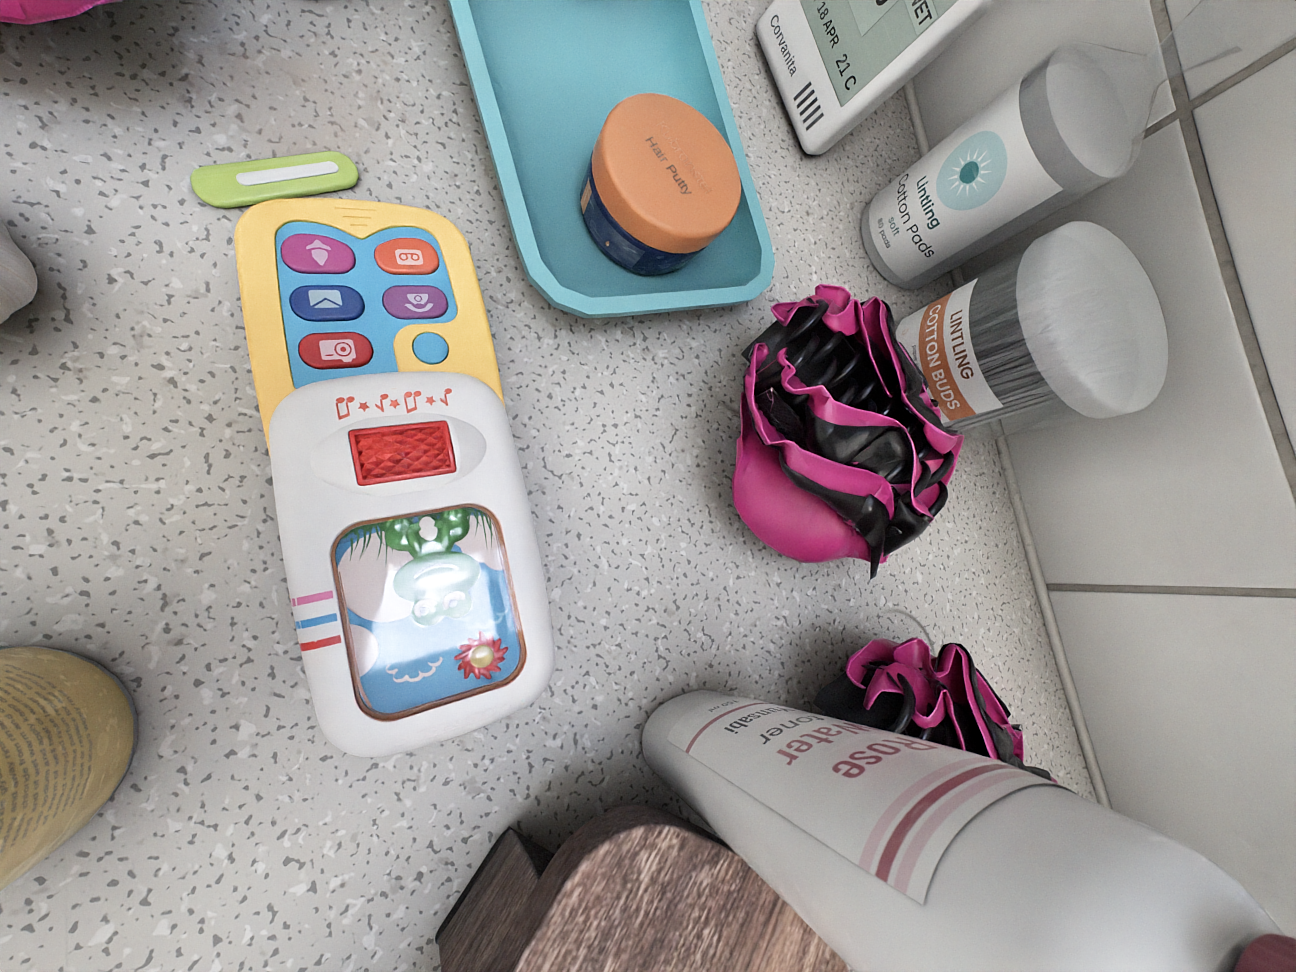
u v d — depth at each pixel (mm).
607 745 193
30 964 132
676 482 221
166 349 159
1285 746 234
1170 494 250
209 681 151
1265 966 68
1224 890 80
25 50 159
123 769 138
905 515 193
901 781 107
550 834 181
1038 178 221
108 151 162
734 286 235
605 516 207
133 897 140
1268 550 228
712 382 237
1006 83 283
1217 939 73
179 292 163
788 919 153
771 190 270
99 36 166
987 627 283
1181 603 254
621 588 205
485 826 173
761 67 280
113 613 146
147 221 163
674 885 142
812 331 209
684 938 140
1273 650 232
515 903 142
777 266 263
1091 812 93
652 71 245
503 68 215
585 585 199
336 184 183
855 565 253
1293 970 67
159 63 171
